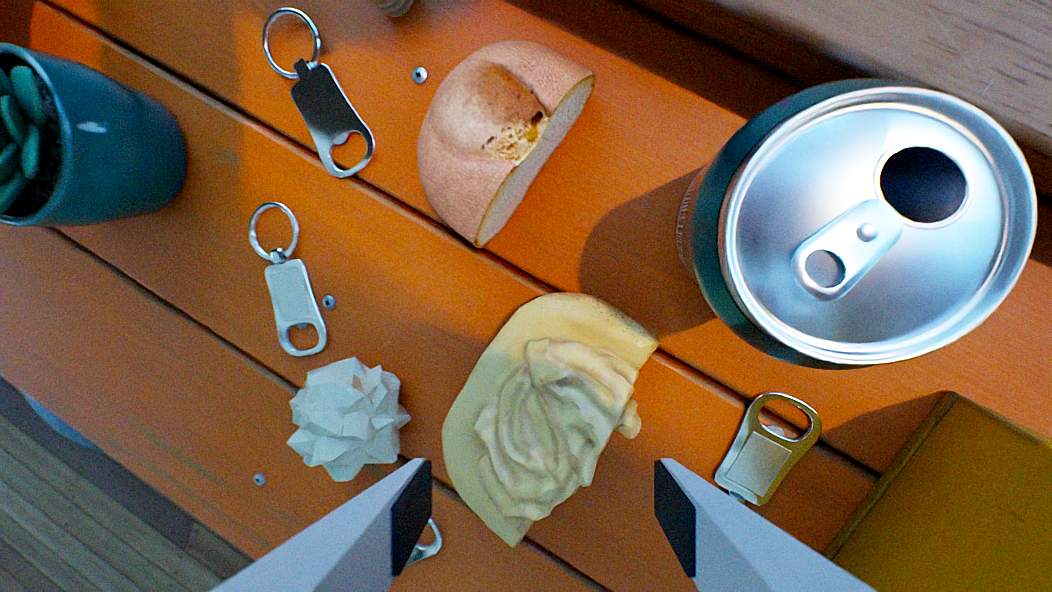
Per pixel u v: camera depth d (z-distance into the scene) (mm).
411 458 275
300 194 264
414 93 239
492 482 220
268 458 300
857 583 72
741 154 106
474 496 232
